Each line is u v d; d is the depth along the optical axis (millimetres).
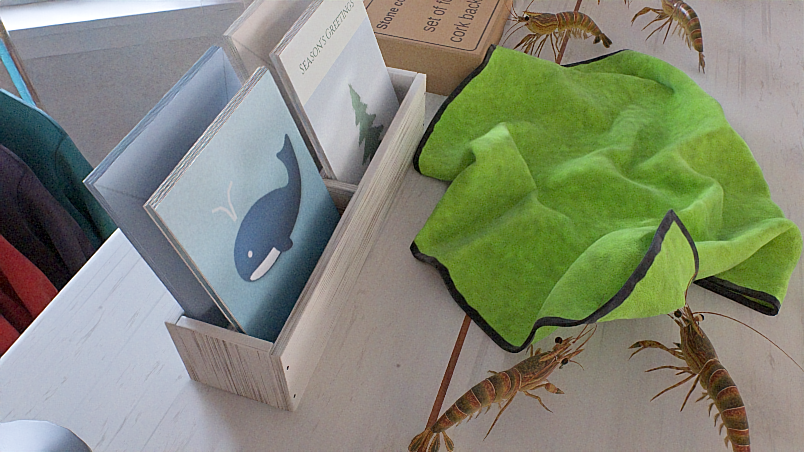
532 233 422
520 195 451
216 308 343
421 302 405
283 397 343
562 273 418
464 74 524
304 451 340
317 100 382
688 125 505
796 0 661
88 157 1717
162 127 305
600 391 364
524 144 497
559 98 521
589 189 459
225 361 334
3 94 726
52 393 363
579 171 460
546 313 350
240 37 355
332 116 397
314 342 358
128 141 291
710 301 406
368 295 409
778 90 556
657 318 397
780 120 529
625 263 356
